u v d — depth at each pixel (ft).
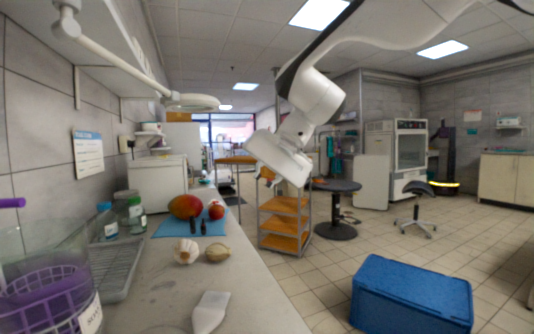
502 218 7.576
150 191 2.673
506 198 8.520
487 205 9.287
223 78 13.841
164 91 1.545
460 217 8.290
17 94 1.142
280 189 12.790
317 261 6.088
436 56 10.078
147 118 5.746
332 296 4.596
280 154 1.741
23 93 1.197
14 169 1.102
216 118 32.345
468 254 5.540
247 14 6.746
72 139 1.820
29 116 1.256
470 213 8.583
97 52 1.029
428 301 2.964
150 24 6.213
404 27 0.893
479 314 3.407
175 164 2.758
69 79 1.784
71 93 1.821
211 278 1.390
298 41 8.817
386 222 8.565
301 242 6.936
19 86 1.159
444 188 11.464
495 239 6.083
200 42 8.603
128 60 1.872
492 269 4.653
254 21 7.188
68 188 1.701
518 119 8.691
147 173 2.648
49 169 1.454
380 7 0.916
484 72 10.331
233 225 2.318
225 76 13.429
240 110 28.608
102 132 2.549
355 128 12.877
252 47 9.311
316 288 4.914
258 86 16.252
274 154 1.717
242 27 7.566
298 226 6.265
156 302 1.156
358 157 10.497
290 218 7.607
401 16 0.870
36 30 1.202
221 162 7.520
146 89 2.932
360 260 5.965
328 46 1.190
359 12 0.987
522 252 5.043
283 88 1.477
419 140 11.849
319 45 1.209
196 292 1.250
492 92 10.065
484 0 5.330
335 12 6.624
